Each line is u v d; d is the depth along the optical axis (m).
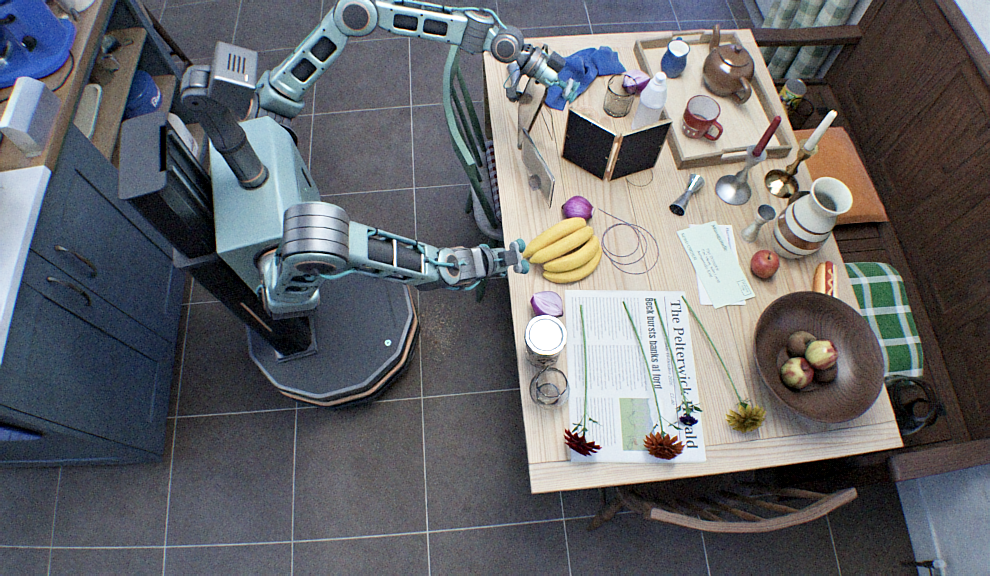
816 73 2.165
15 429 1.249
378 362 1.798
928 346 1.602
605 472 1.185
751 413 1.168
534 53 1.237
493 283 2.192
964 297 1.497
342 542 1.817
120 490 1.876
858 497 1.852
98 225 1.591
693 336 1.307
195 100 0.918
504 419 1.978
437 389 2.023
